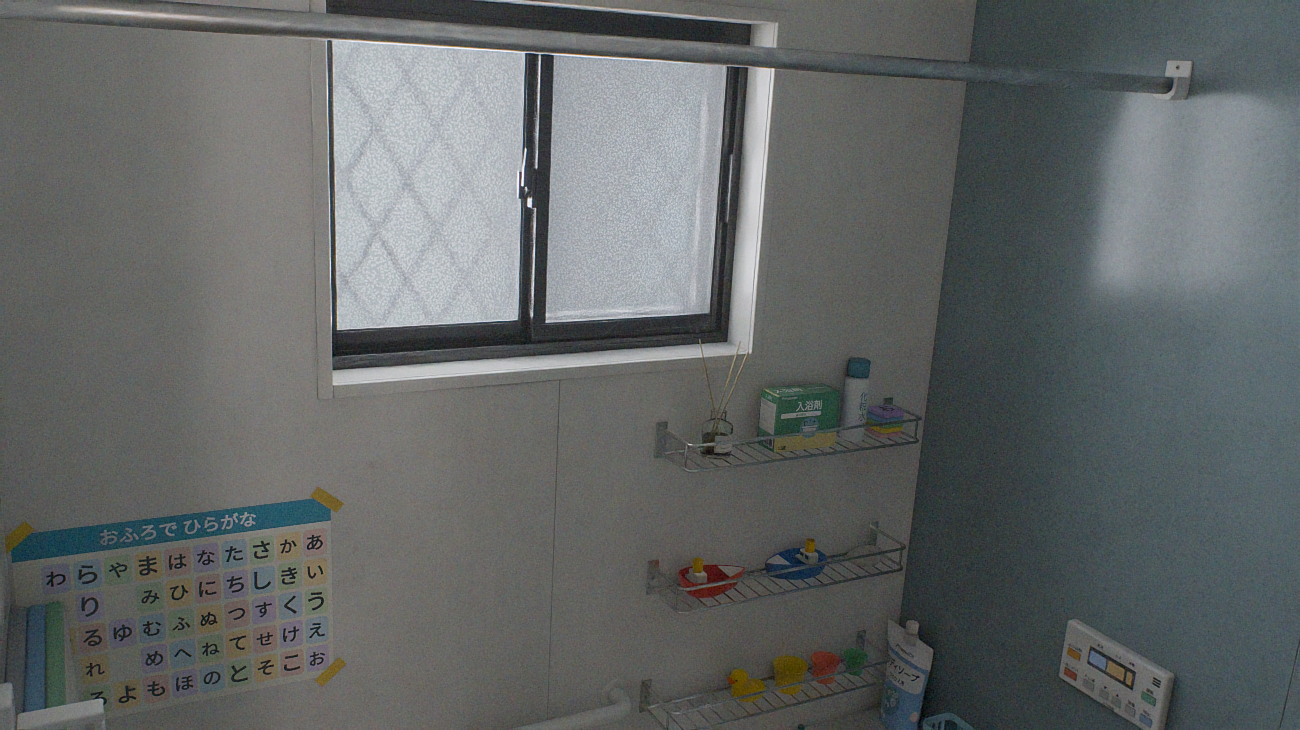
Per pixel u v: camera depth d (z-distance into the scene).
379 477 1.695
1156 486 1.739
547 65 1.743
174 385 1.521
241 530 1.614
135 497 1.534
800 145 1.903
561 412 1.815
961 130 2.058
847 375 2.082
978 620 2.109
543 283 1.834
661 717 2.079
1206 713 1.689
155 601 1.581
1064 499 1.904
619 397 1.860
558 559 1.884
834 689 2.277
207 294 1.511
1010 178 1.961
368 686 1.776
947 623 2.186
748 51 1.292
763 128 1.872
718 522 2.026
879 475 2.185
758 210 1.903
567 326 1.875
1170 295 1.693
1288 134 1.513
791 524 2.110
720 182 1.947
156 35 1.404
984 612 2.094
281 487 1.627
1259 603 1.599
